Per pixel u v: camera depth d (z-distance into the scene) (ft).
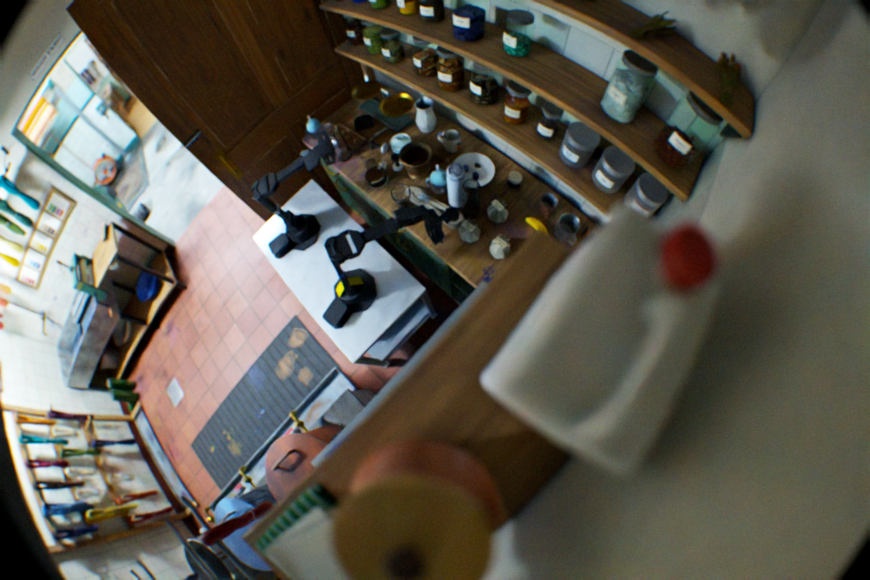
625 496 0.668
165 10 1.784
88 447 3.669
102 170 8.483
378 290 4.764
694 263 0.523
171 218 8.375
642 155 2.233
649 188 2.725
